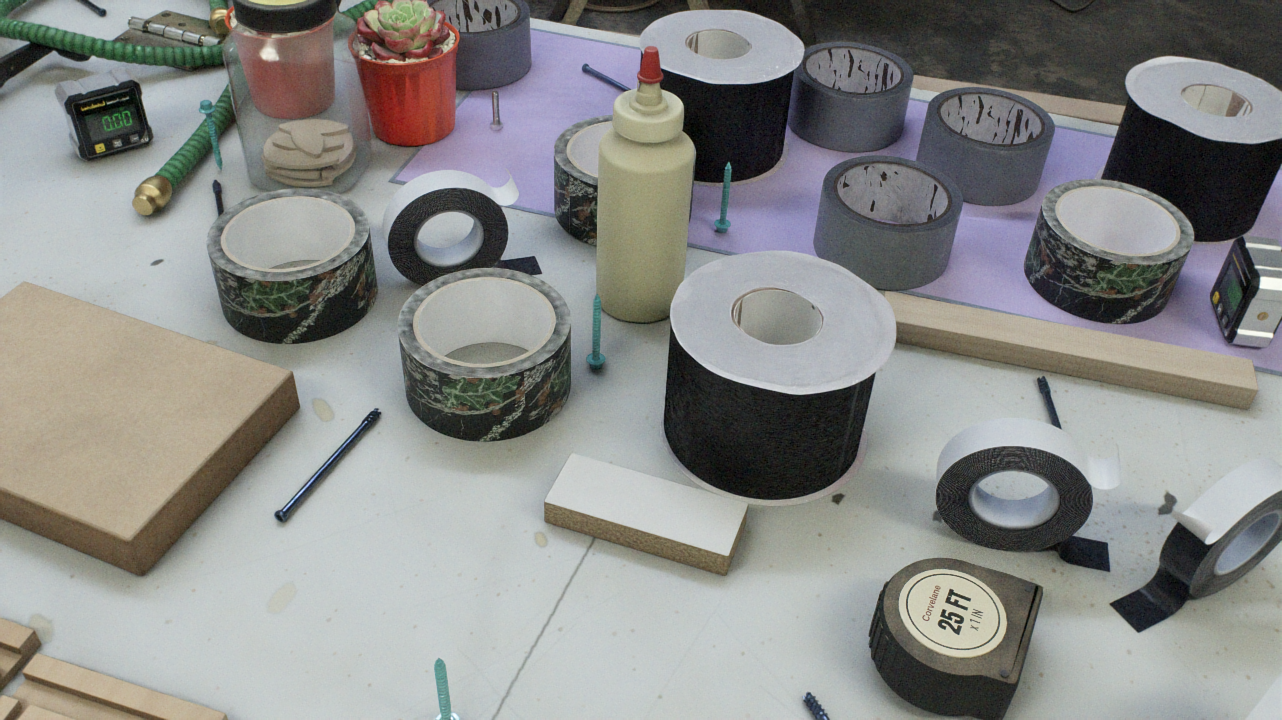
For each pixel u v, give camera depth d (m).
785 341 0.733
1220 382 0.773
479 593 0.644
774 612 0.642
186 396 0.703
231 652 0.609
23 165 0.938
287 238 0.844
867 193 0.912
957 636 0.580
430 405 0.722
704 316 0.686
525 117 1.024
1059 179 0.986
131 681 0.593
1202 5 3.051
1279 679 0.522
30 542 0.656
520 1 1.078
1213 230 0.917
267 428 0.714
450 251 0.841
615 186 0.753
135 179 0.930
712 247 0.892
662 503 0.673
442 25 0.951
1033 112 0.965
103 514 0.632
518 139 0.996
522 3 1.075
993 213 0.943
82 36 1.019
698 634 0.630
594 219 0.871
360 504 0.688
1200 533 0.602
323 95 1.008
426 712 0.588
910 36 2.835
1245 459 0.746
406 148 0.980
